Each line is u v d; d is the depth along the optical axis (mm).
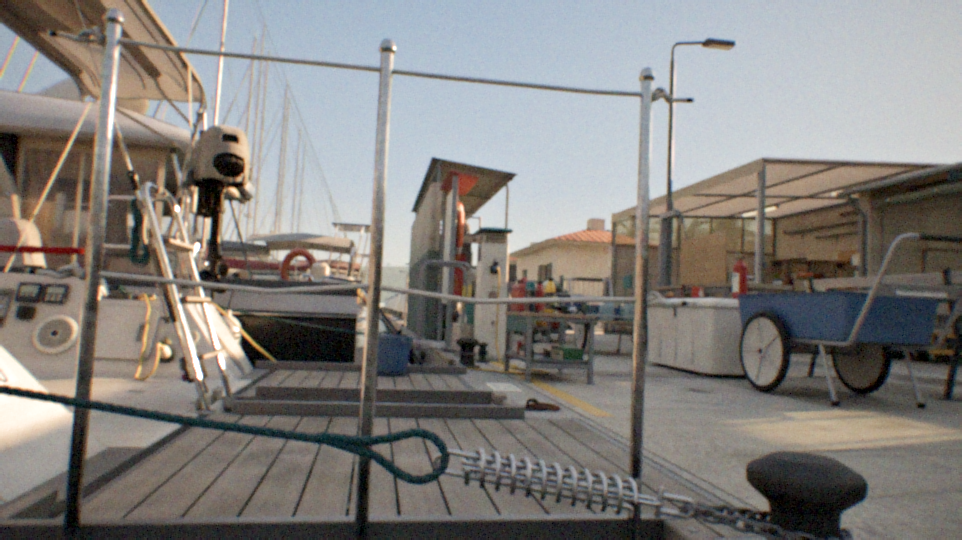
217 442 1995
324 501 1452
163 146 5609
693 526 1235
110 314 3583
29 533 1094
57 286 3544
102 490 1464
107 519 1133
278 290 1160
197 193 3993
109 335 3522
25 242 5230
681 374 5114
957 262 9527
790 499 989
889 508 1595
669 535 1241
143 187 2544
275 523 1160
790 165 9768
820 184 11285
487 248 5653
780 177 10709
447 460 1020
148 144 5505
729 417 2971
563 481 1045
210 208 4028
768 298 4140
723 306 4917
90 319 1100
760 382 4112
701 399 3589
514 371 4740
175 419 998
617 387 4000
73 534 1078
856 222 13032
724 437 2460
